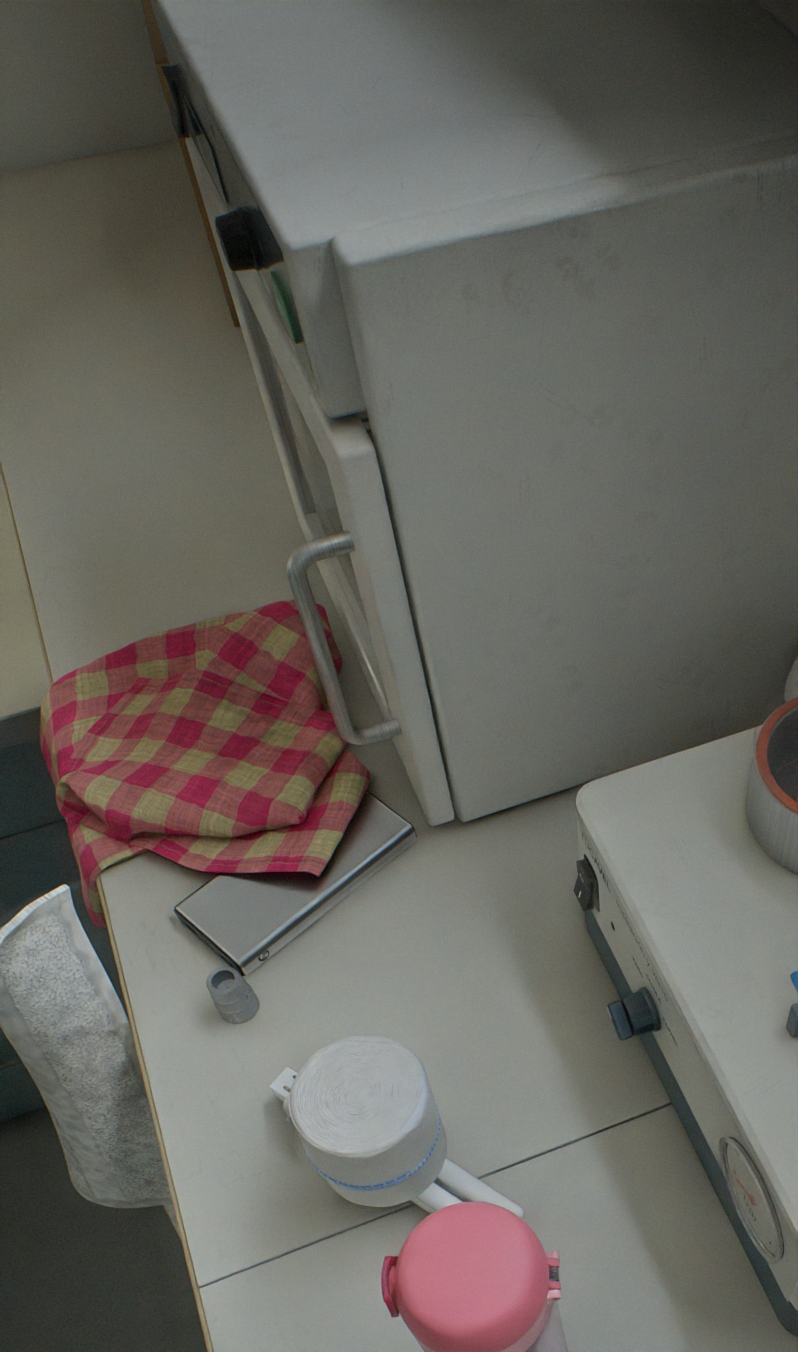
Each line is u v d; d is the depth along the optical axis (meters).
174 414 0.966
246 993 0.656
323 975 0.687
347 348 0.481
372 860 0.712
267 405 0.760
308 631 0.594
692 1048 0.538
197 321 1.036
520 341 0.486
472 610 0.594
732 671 0.714
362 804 0.731
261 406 0.971
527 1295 0.384
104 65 1.138
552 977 0.685
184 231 1.114
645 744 0.739
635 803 0.590
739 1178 0.541
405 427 0.498
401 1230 0.607
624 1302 0.587
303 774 0.708
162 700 0.766
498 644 0.620
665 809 0.588
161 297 1.056
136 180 1.165
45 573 0.867
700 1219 0.609
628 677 0.682
